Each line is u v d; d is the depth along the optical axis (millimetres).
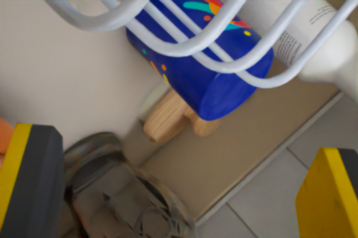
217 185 636
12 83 404
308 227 113
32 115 449
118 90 510
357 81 476
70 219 645
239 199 636
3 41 368
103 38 438
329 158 106
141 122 587
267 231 616
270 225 617
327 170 105
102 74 474
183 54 237
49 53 408
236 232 624
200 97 402
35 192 89
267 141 639
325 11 489
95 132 537
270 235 613
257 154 637
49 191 92
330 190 103
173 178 653
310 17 486
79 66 444
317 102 639
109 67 473
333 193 101
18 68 397
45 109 455
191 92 408
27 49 389
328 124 639
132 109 554
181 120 563
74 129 508
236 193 639
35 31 381
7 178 90
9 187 89
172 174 655
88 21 191
